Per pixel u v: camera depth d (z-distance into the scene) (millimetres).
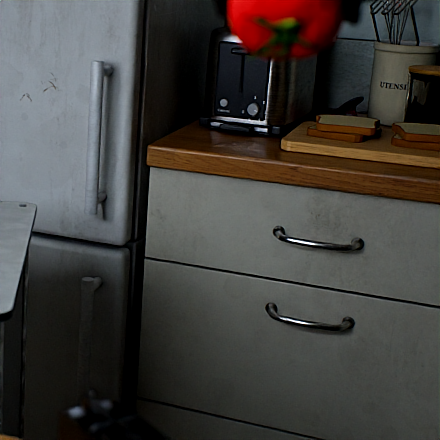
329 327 1562
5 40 1689
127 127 1633
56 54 1654
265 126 1801
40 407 1827
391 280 1546
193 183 1648
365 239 1549
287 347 1643
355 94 2058
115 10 1594
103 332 1736
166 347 1737
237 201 1623
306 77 1835
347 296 1581
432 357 1546
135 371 1846
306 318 1618
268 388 1674
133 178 1680
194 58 1926
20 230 1247
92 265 1715
